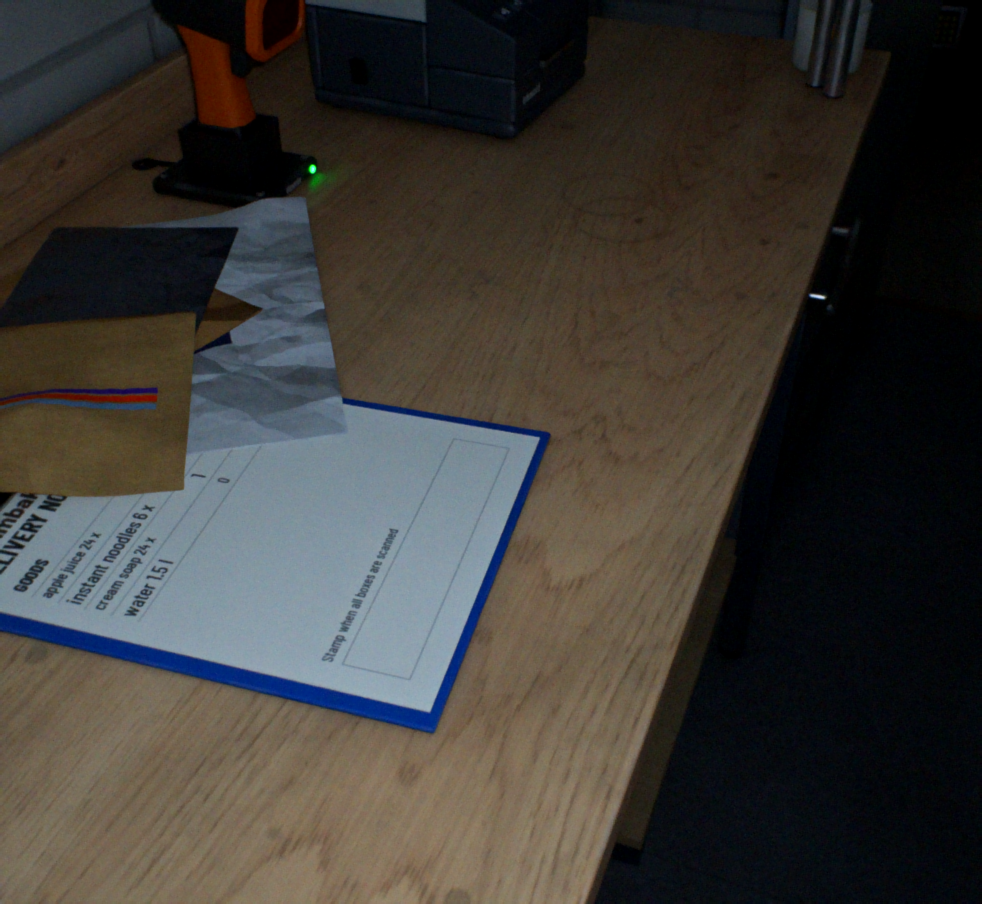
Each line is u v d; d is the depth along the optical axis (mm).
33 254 884
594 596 592
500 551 614
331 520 633
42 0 897
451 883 468
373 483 657
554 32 1034
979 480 2026
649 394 728
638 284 833
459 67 1001
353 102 1073
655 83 1130
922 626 1762
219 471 668
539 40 1012
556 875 470
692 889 1431
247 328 794
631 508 644
